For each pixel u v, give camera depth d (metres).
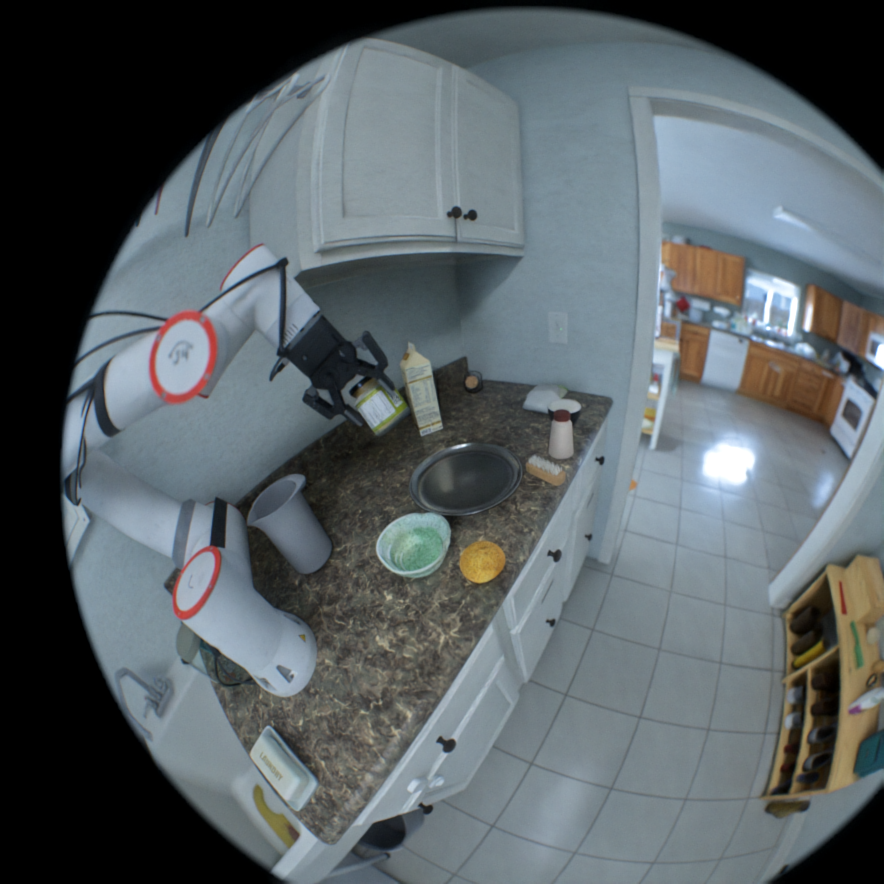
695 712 0.819
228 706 0.180
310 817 0.096
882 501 0.548
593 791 0.626
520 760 0.757
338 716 0.245
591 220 0.639
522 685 1.021
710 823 0.358
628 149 0.426
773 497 1.795
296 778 0.129
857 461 0.641
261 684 0.221
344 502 0.592
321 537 0.439
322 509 0.574
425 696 0.291
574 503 0.835
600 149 0.457
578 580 1.433
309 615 0.365
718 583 1.315
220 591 0.178
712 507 1.775
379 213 0.317
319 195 0.203
